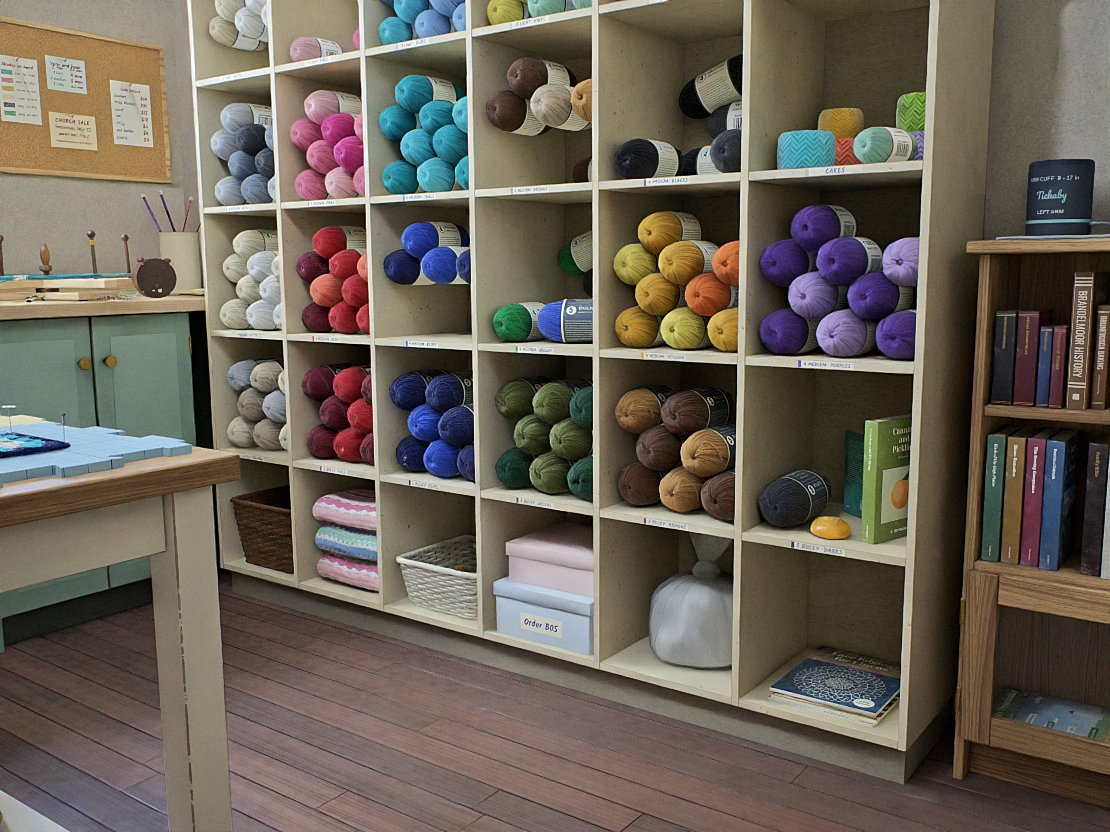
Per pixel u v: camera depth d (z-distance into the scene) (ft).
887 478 6.278
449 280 8.142
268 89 9.488
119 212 11.068
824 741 6.535
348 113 8.611
